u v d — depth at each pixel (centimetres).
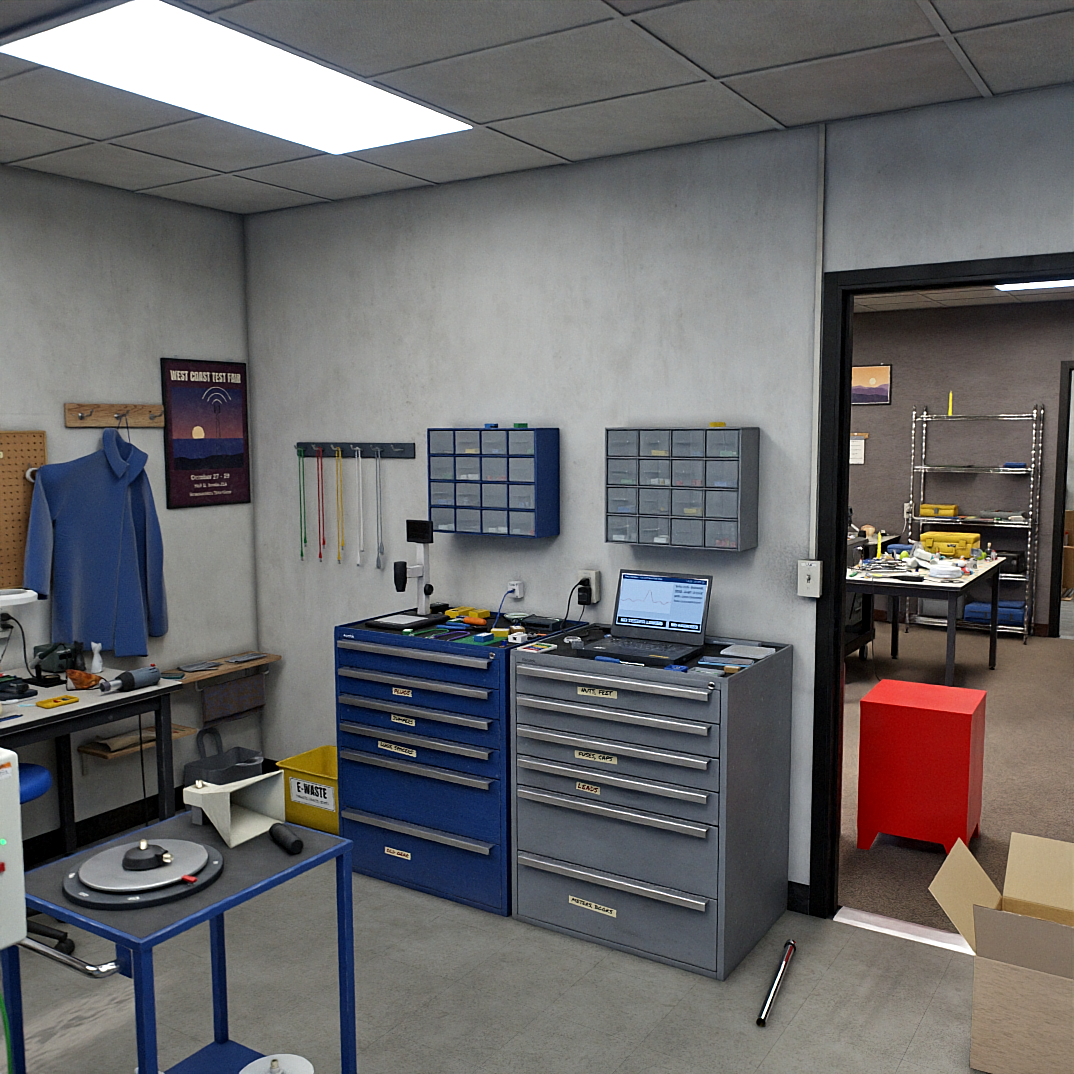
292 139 342.1
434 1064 272.4
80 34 250.4
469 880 361.2
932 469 816.2
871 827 407.4
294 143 350.3
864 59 272.1
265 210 457.5
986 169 305.0
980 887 293.7
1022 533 822.0
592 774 326.4
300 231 450.6
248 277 470.0
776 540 349.4
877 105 311.1
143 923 190.3
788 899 358.4
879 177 321.1
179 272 441.0
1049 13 241.9
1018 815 444.7
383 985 311.1
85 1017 294.8
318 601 465.3
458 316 410.3
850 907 360.4
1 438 378.0
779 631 351.8
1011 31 253.2
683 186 355.4
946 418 807.2
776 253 340.4
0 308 377.2
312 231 447.0
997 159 303.2
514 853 349.7
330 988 309.6
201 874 207.5
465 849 360.9
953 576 607.2
